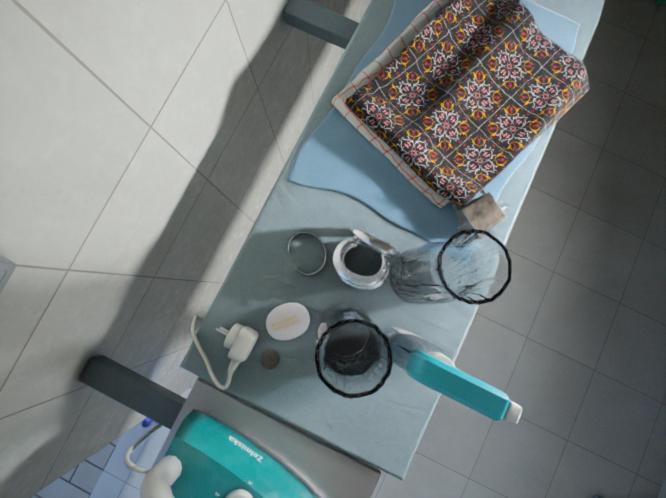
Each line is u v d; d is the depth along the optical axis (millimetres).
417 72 516
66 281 405
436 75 518
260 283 498
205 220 689
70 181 347
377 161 520
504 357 1362
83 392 550
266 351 483
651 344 1369
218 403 487
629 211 1436
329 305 495
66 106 307
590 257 1411
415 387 481
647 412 1338
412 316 493
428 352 344
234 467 424
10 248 318
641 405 1341
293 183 517
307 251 504
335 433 474
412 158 484
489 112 512
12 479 475
